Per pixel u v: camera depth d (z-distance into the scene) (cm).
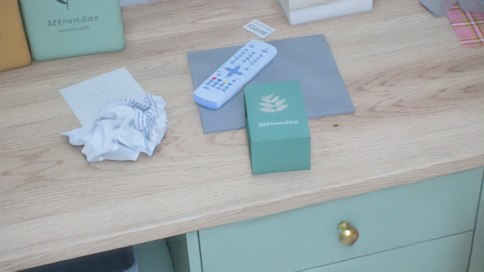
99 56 172.7
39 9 165.4
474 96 159.6
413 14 178.7
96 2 166.4
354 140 152.4
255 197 143.6
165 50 173.3
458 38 172.3
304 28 176.7
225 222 143.4
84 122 158.6
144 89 164.8
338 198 146.7
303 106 148.0
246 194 144.1
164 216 141.4
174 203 143.3
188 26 178.8
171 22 180.1
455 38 172.3
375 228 156.5
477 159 149.4
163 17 181.5
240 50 167.7
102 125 150.4
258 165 146.1
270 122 145.5
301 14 176.7
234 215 142.9
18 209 143.8
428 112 156.9
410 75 164.6
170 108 160.6
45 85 166.8
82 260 187.7
